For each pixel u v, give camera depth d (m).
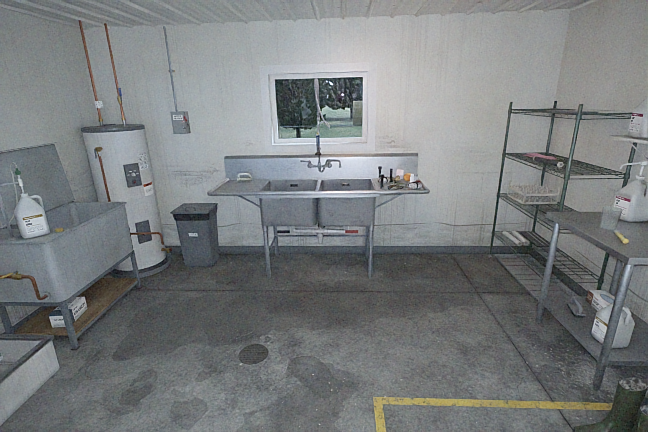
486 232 3.871
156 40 3.450
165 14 3.002
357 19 3.296
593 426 1.823
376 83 3.460
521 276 3.436
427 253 3.981
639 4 2.443
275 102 3.659
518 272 3.514
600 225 2.230
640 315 2.449
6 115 2.664
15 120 2.737
